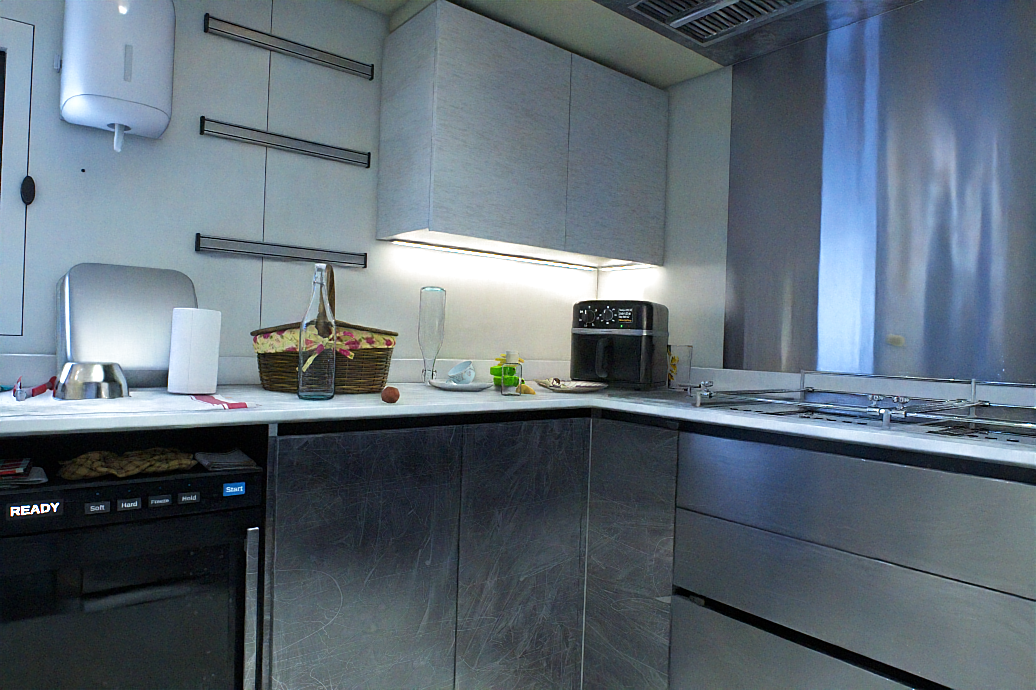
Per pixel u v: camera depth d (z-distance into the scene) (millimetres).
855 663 1282
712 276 2354
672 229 2498
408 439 1486
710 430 1598
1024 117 1633
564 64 2175
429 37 1911
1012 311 1647
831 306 2012
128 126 1601
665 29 2066
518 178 2066
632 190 2399
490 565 1641
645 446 1695
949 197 1764
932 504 1173
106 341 1516
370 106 2127
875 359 1906
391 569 1467
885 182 1895
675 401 1712
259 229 1919
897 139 1871
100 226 1668
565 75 2179
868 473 1262
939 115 1786
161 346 1583
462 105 1927
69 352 1464
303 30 1983
